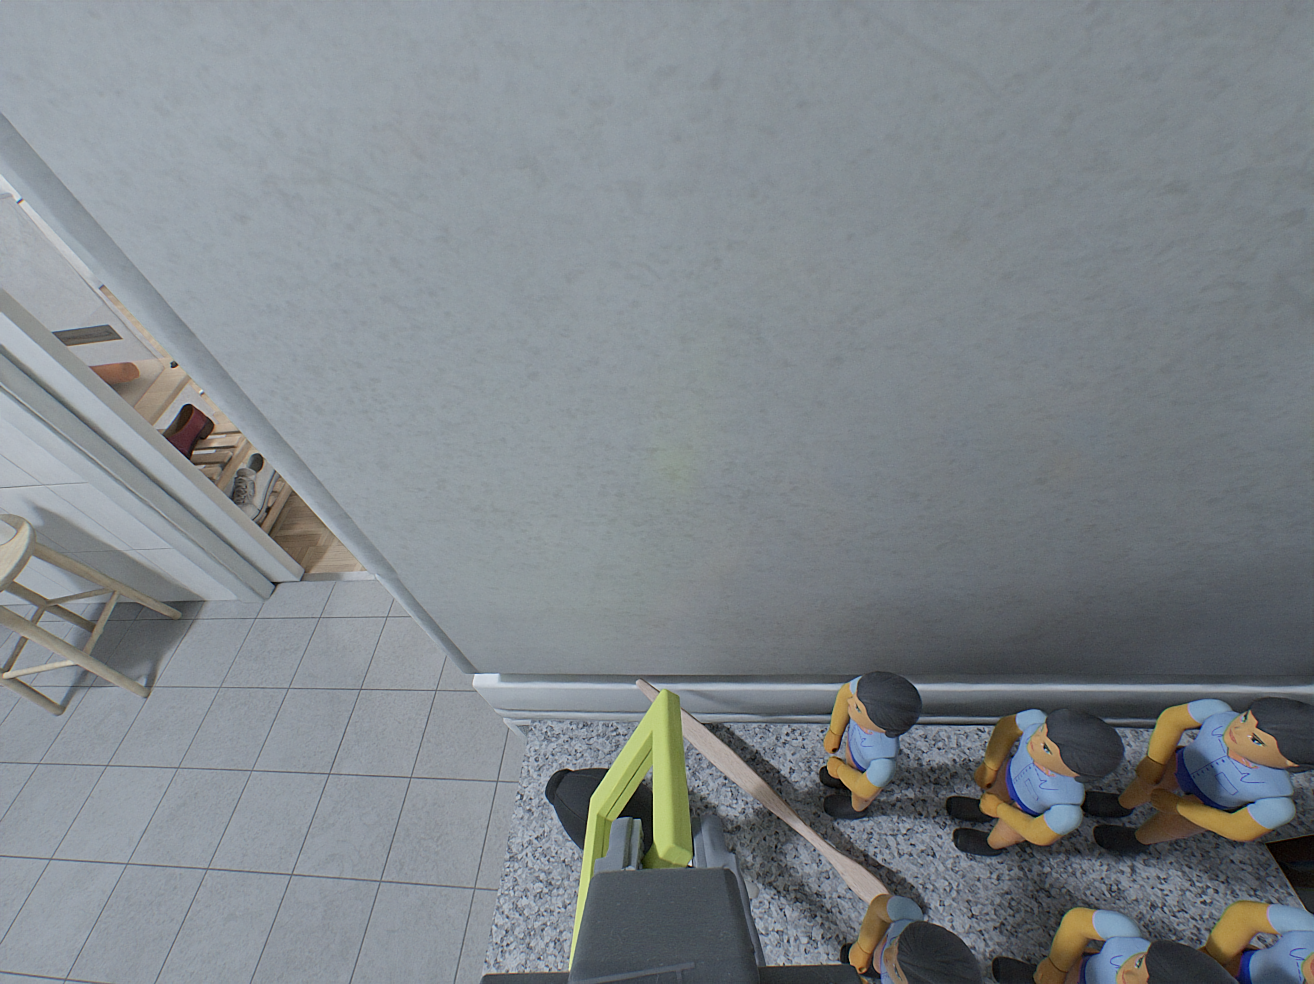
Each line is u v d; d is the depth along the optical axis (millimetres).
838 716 308
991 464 243
